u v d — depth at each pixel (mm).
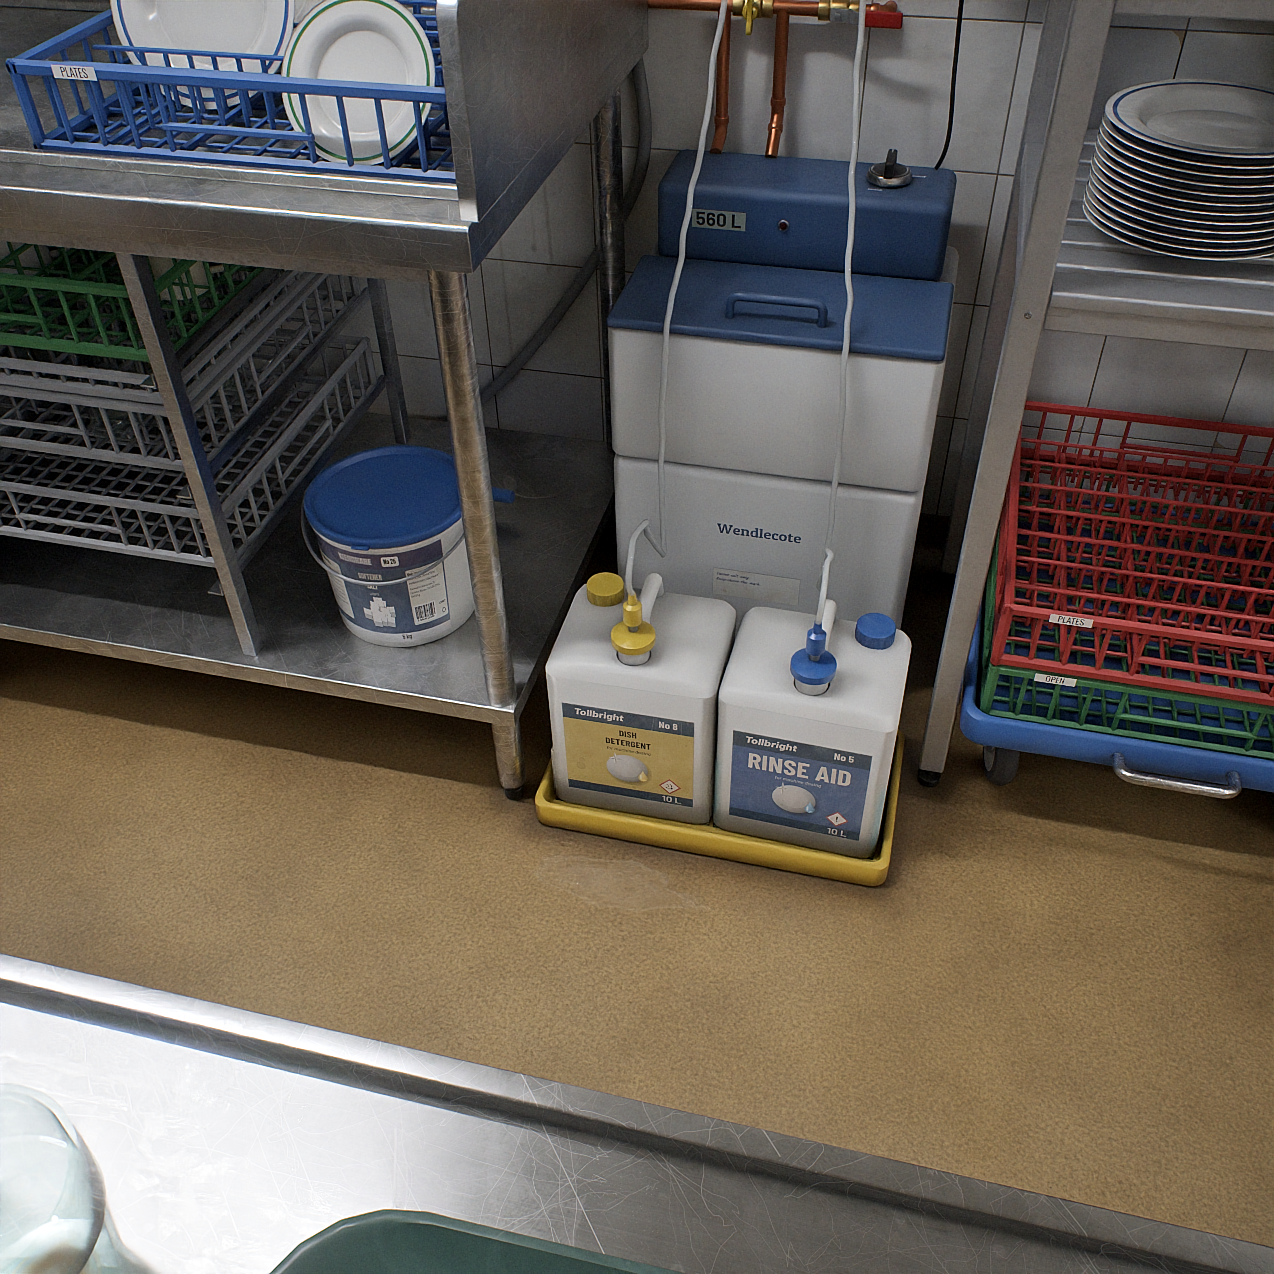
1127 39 1579
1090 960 1568
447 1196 466
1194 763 1560
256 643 1727
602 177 1771
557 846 1721
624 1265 427
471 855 1712
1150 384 1876
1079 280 1284
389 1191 468
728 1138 468
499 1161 476
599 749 1670
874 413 1586
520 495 2012
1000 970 1559
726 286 1649
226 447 1611
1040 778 1798
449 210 1204
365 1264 435
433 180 1236
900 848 1707
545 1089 485
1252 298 1247
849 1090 1443
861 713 1512
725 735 1594
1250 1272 429
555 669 1595
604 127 1722
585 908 1642
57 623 1794
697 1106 1432
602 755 1677
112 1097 498
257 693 1963
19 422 1606
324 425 1885
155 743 1885
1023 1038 1488
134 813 1781
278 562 1892
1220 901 1631
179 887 1681
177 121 1348
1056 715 1616
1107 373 1882
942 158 1664
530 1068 1472
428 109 1234
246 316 1617
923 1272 442
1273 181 1224
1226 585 1550
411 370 2201
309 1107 494
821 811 1638
